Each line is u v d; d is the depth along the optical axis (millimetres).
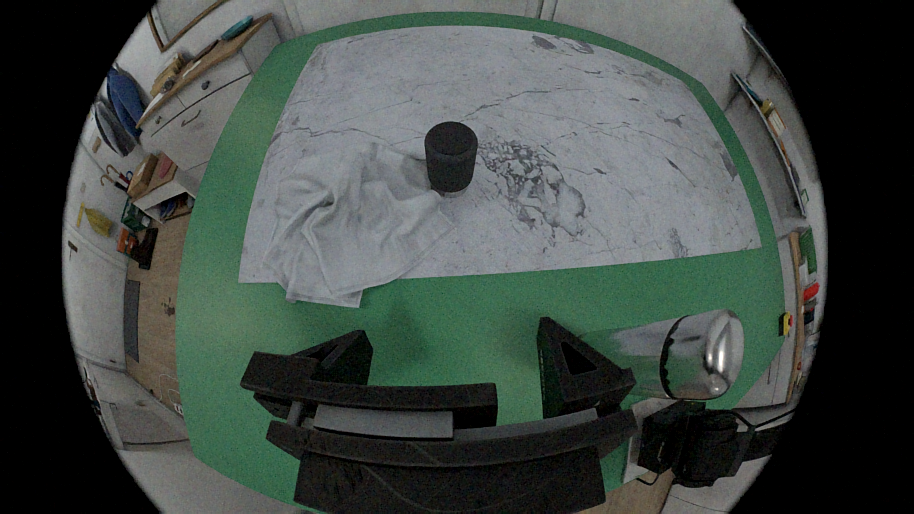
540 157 414
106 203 785
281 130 445
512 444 54
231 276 356
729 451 82
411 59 502
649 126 457
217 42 530
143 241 1196
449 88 465
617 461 265
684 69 717
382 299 348
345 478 50
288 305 344
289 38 726
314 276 350
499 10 708
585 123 444
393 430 62
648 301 341
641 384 158
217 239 376
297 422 66
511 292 350
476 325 338
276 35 665
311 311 342
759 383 432
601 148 425
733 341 87
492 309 344
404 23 573
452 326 338
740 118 707
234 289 349
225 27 509
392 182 396
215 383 299
